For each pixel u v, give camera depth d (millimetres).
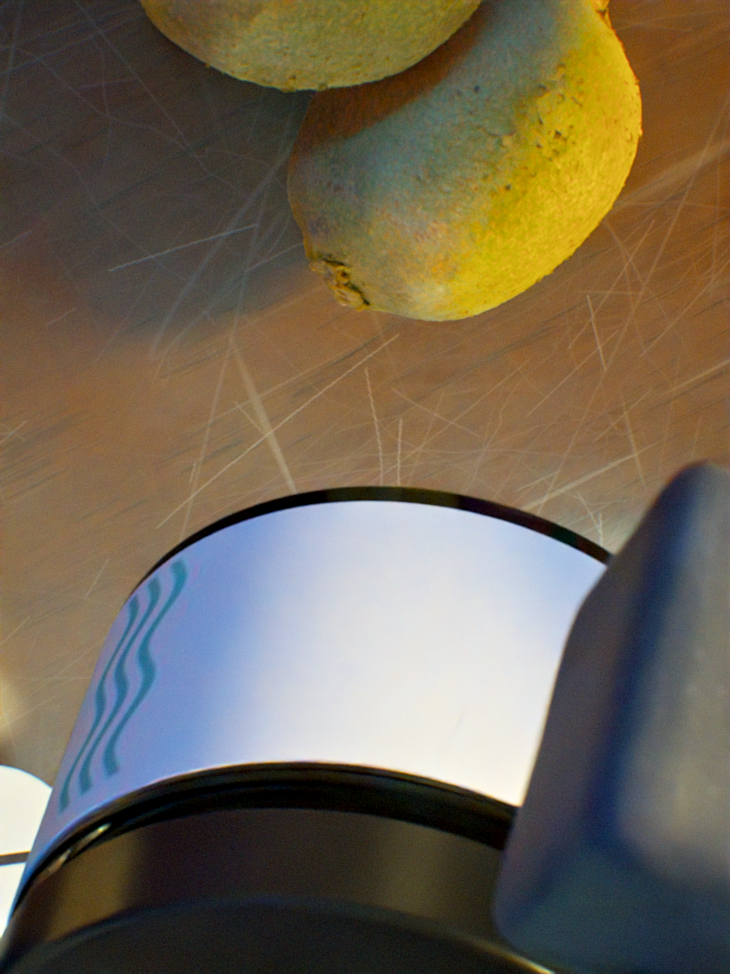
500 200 350
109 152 374
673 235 440
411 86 348
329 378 430
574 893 133
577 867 131
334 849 246
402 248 352
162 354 409
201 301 404
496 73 347
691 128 423
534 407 459
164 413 419
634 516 496
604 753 129
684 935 134
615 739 129
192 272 398
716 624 131
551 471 474
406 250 352
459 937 241
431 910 242
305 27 314
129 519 434
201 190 387
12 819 457
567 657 149
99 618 450
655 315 454
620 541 500
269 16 311
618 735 129
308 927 242
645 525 138
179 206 387
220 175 386
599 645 139
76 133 369
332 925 242
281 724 261
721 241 447
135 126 372
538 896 137
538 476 474
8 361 396
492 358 444
